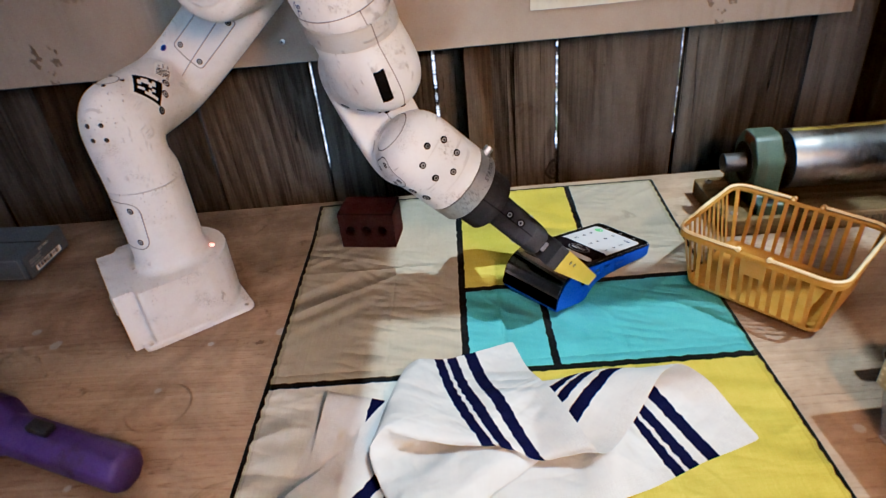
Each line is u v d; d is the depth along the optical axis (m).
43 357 0.732
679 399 0.587
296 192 1.091
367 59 0.547
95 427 0.632
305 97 1.001
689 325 0.678
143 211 0.681
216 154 1.052
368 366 0.669
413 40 0.851
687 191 0.921
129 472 0.557
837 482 0.507
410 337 0.703
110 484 0.541
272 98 1.001
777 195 0.805
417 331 0.710
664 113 1.018
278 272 0.838
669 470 0.529
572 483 0.524
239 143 1.042
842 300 0.657
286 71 0.978
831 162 0.782
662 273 0.759
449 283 0.781
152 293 0.698
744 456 0.535
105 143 0.635
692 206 0.884
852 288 0.669
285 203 1.102
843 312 0.675
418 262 0.826
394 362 0.671
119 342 0.743
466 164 0.614
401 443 0.565
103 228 0.987
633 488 0.510
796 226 0.804
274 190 1.089
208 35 0.696
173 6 0.826
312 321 0.742
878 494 0.496
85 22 0.836
